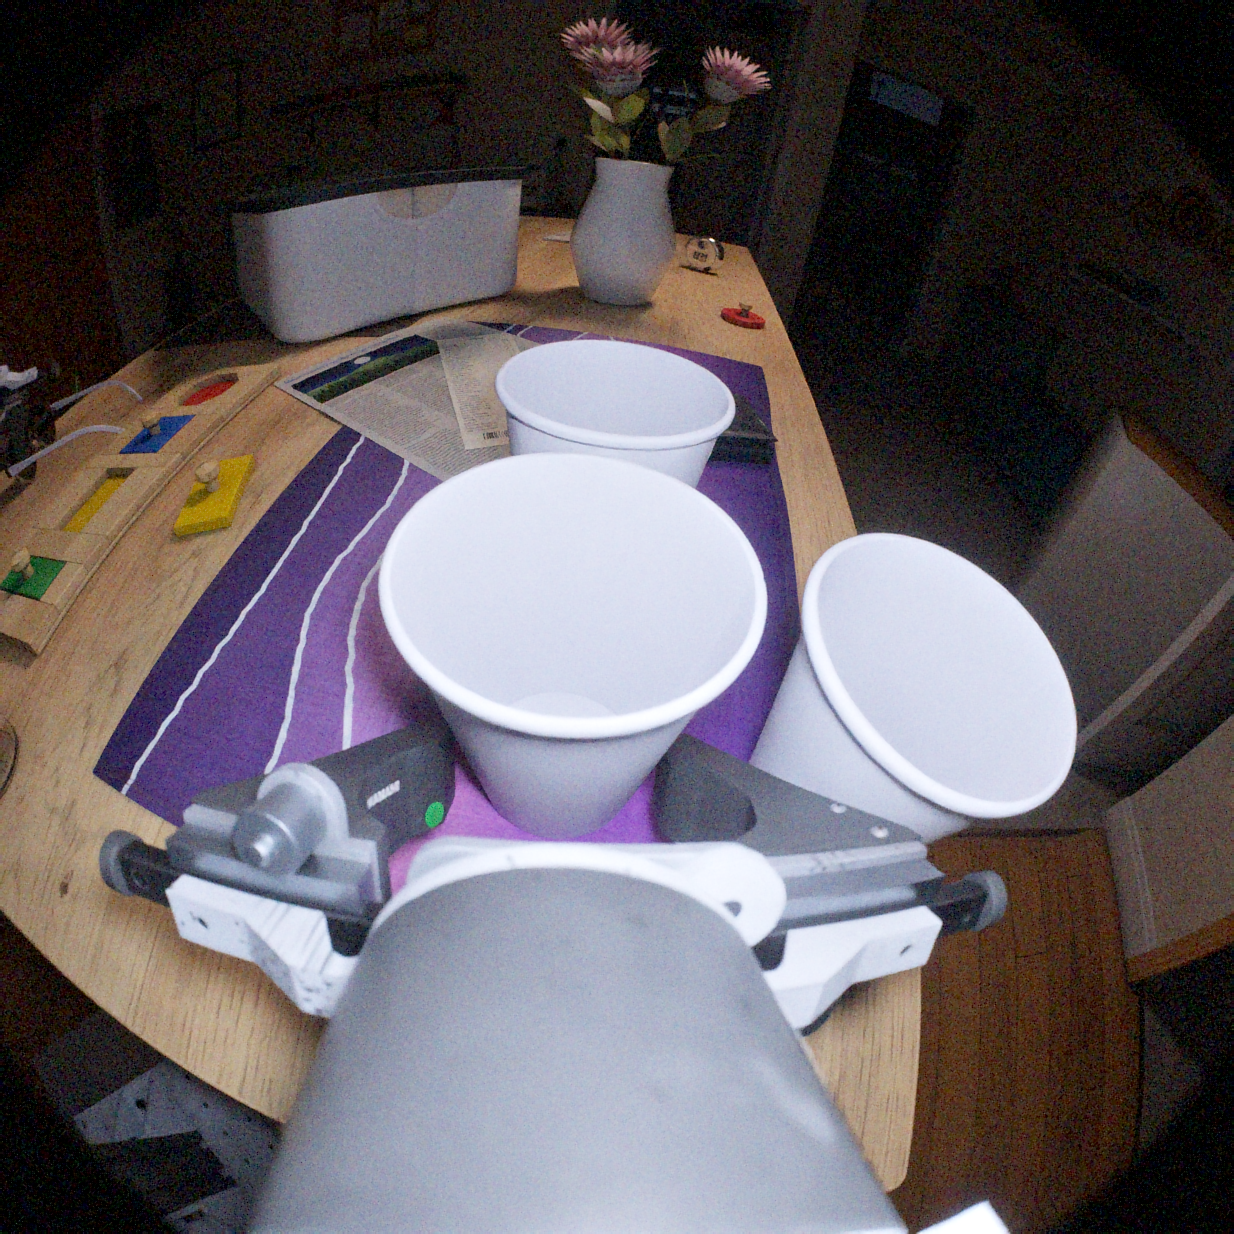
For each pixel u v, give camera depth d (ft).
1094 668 3.846
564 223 3.547
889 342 11.495
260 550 0.854
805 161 5.933
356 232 1.296
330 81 5.025
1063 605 3.930
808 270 13.121
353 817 0.289
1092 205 4.783
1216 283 2.702
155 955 0.402
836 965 0.217
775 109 5.647
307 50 4.383
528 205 6.121
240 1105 0.769
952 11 3.496
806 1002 0.206
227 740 0.615
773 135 5.943
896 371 9.778
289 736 0.640
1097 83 2.978
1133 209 3.752
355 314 1.512
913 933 0.240
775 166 6.202
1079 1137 1.448
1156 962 2.048
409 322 1.645
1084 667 3.939
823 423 7.096
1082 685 4.013
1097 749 3.467
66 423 1.164
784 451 1.290
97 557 0.762
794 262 7.330
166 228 6.675
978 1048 2.156
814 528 1.088
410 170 2.010
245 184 6.425
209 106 4.775
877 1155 0.357
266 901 0.218
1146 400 4.709
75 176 3.547
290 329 1.427
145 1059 0.755
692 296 2.217
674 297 2.158
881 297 16.121
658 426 0.773
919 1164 1.650
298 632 0.752
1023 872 3.018
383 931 0.164
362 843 0.265
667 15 8.312
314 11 3.711
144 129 4.202
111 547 0.803
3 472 0.962
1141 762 3.502
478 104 5.708
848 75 4.556
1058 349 6.711
